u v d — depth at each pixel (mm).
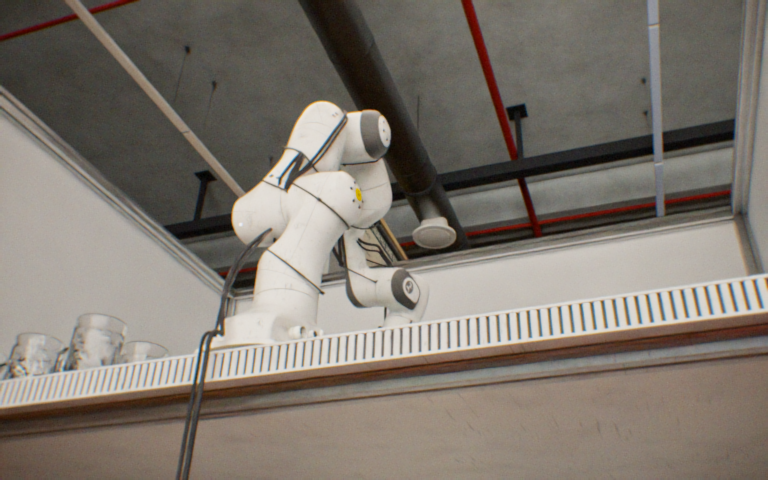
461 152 5660
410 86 5050
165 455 1344
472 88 5055
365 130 1516
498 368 873
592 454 1279
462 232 5286
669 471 1366
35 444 1299
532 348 850
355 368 915
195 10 4518
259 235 1244
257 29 4639
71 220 2051
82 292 2046
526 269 2404
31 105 5297
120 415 1041
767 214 1889
